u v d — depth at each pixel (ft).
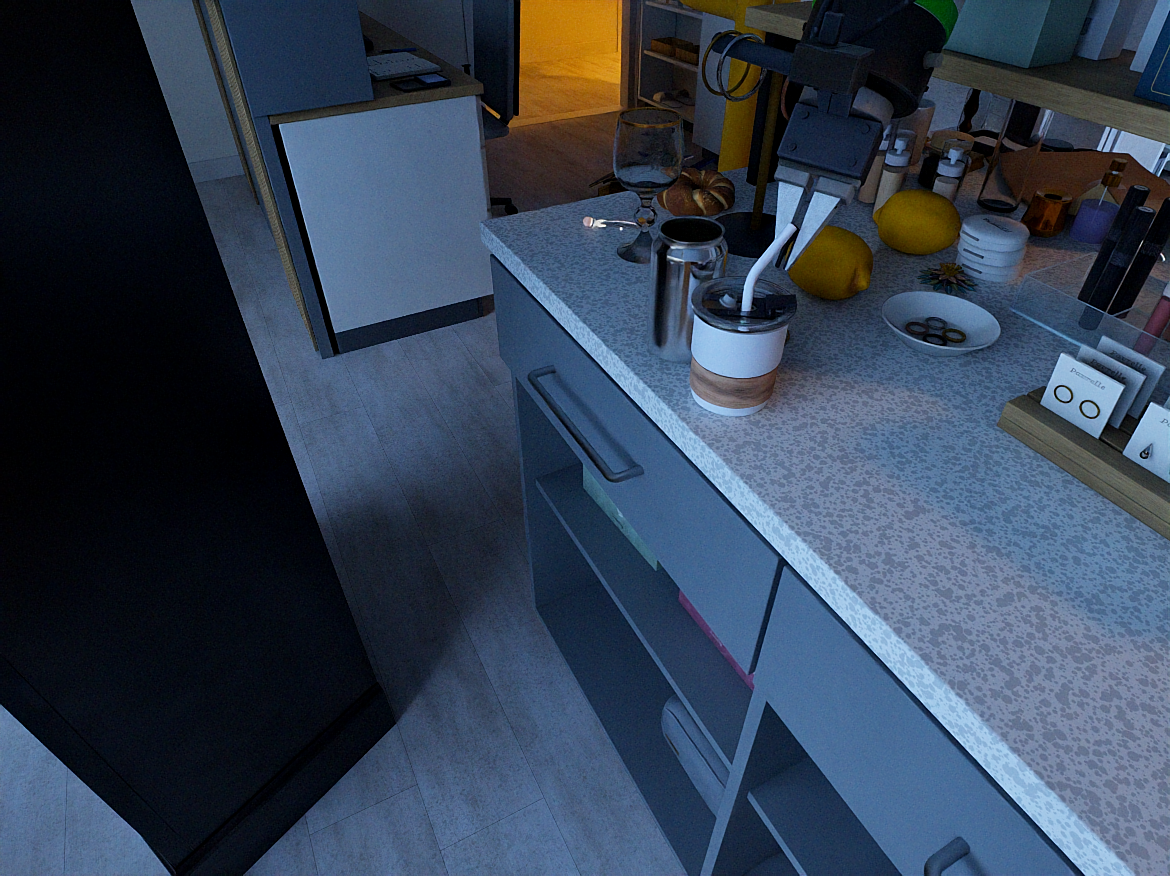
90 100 1.889
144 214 2.118
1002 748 1.225
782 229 1.801
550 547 4.345
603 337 2.267
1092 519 1.633
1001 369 2.110
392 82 6.639
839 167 1.705
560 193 11.104
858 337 2.254
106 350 2.182
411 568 5.321
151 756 2.946
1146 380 1.725
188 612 2.822
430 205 7.115
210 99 11.177
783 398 2.007
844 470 1.773
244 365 2.600
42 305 1.990
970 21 2.124
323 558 3.336
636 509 2.412
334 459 6.286
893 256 2.701
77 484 2.267
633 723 4.021
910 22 1.544
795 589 1.676
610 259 2.697
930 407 1.969
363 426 6.643
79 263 2.026
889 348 2.203
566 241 2.826
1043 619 1.422
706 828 3.576
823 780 2.625
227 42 5.598
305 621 3.403
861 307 2.401
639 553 3.493
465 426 6.627
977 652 1.366
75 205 1.960
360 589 5.173
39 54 1.759
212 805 3.365
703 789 3.548
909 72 1.582
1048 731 1.239
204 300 2.379
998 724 1.251
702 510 1.980
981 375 2.087
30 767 4.146
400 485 6.020
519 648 4.779
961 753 1.332
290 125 6.106
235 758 3.371
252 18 5.468
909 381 2.066
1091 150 3.480
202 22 9.119
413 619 4.967
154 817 3.089
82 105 1.879
